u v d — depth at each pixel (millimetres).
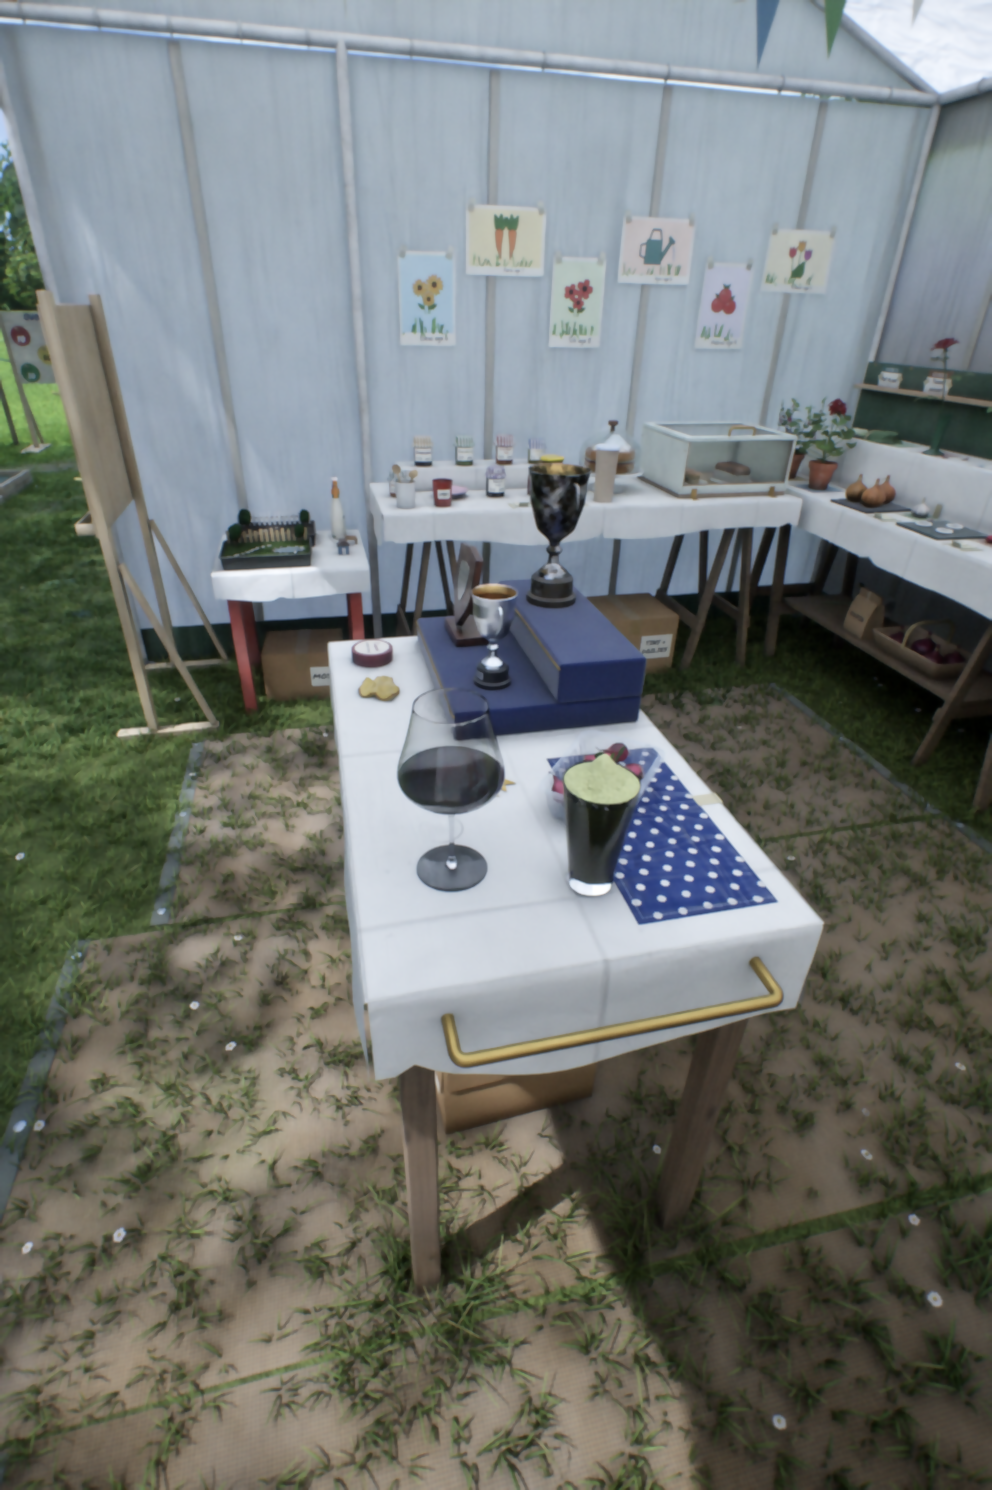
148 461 2709
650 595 3200
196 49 2182
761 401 3123
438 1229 1043
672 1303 1130
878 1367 1065
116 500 2430
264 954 1722
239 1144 1331
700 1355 1074
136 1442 979
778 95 2578
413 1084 856
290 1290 1135
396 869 892
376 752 1126
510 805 1012
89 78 2165
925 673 2506
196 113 2255
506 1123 1375
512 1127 1369
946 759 2551
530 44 2354
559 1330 1097
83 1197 1246
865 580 3319
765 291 2896
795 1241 1208
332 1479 952
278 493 2872
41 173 2245
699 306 2877
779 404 3149
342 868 1992
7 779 2329
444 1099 1299
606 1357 1070
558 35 2358
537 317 2767
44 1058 1471
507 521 2530
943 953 1767
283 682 2786
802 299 2950
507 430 2953
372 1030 741
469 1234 1208
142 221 2358
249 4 2160
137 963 1689
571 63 2370
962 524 2442
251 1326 1093
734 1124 1382
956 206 2674
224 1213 1230
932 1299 1112
